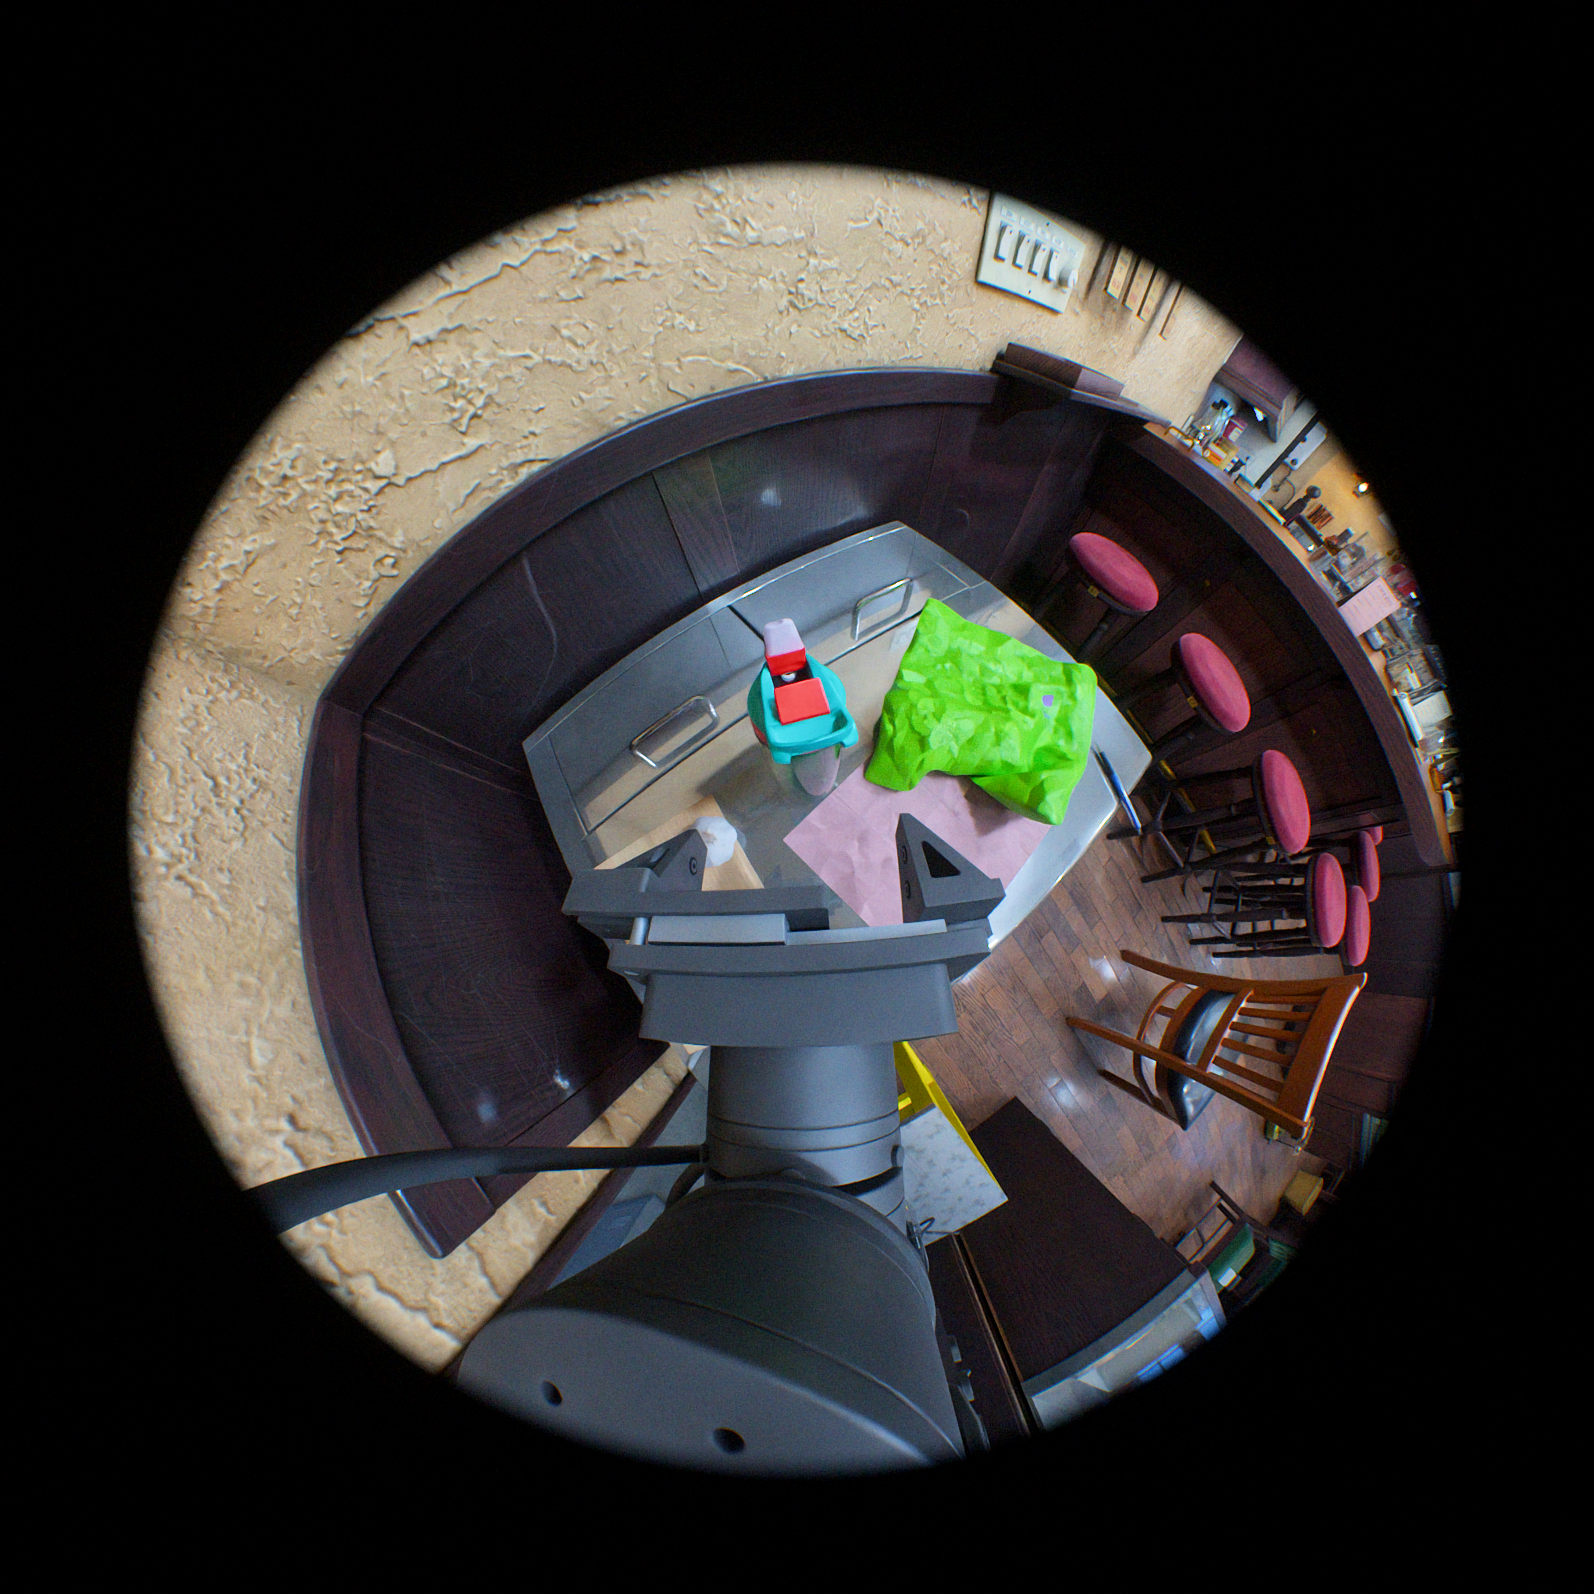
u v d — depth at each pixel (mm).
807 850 333
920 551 420
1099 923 990
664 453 205
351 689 159
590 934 430
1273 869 514
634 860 118
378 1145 57
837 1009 71
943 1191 365
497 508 157
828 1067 65
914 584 400
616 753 371
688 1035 69
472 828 317
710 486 271
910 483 391
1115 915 988
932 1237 335
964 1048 947
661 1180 875
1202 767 784
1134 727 906
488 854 324
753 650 388
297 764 112
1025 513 585
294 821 102
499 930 279
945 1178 372
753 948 79
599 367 107
